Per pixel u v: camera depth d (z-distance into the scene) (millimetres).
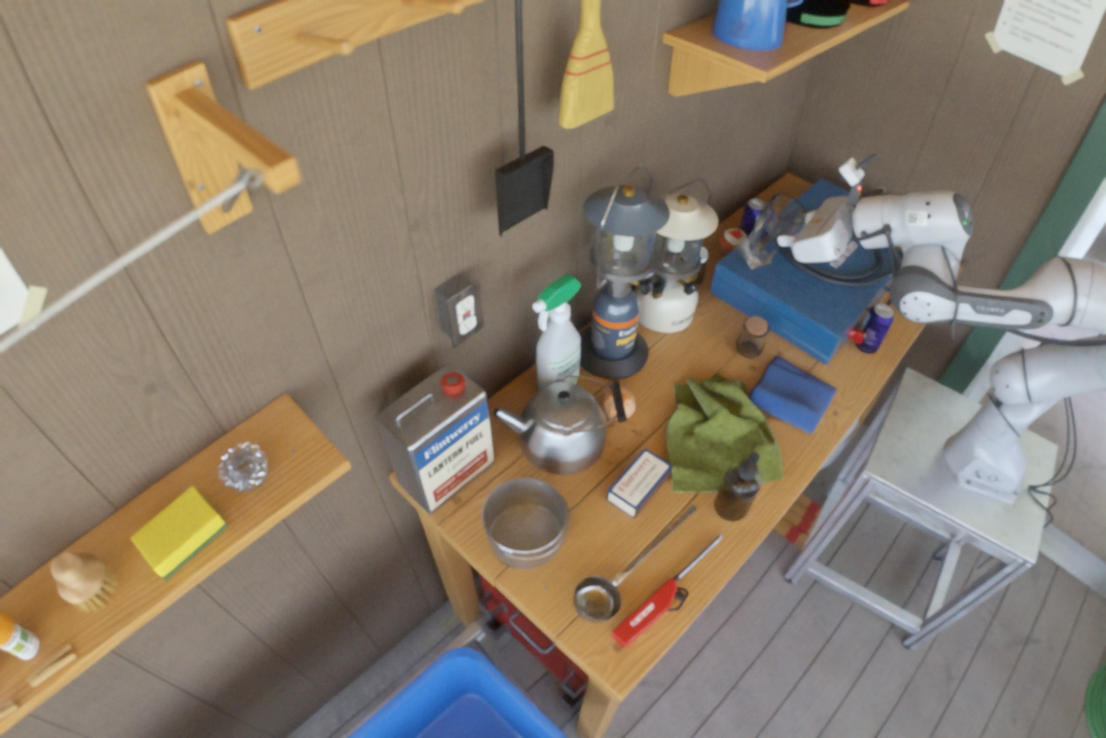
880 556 1995
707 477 1250
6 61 453
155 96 565
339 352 1004
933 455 1467
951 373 1907
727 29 1091
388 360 1104
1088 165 1279
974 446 1369
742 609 1898
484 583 1683
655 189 1444
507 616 1728
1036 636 1782
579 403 1221
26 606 723
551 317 1224
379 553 1451
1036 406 1237
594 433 1227
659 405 1372
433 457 1091
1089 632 1771
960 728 1623
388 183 886
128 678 1018
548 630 1071
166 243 684
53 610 723
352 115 777
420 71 812
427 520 1355
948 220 918
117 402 742
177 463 870
